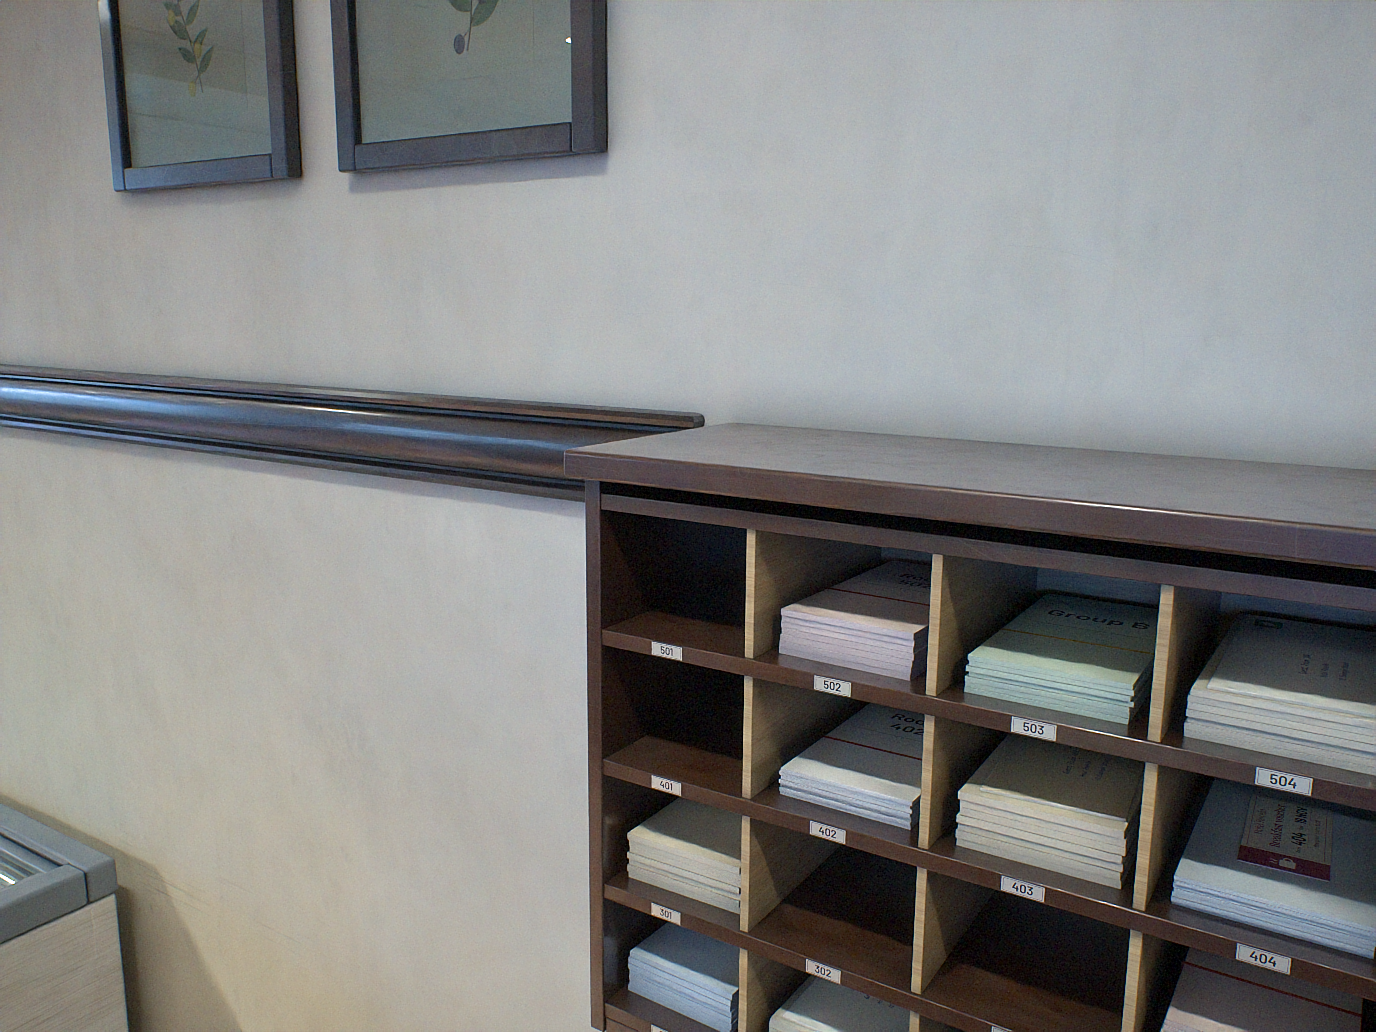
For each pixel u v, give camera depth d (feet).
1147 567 2.245
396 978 5.193
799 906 3.092
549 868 4.525
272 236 4.873
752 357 3.645
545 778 4.460
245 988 5.926
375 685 4.953
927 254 3.269
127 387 5.620
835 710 3.298
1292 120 2.716
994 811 2.587
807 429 3.510
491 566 4.445
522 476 4.245
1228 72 2.775
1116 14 2.895
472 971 4.887
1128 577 2.269
